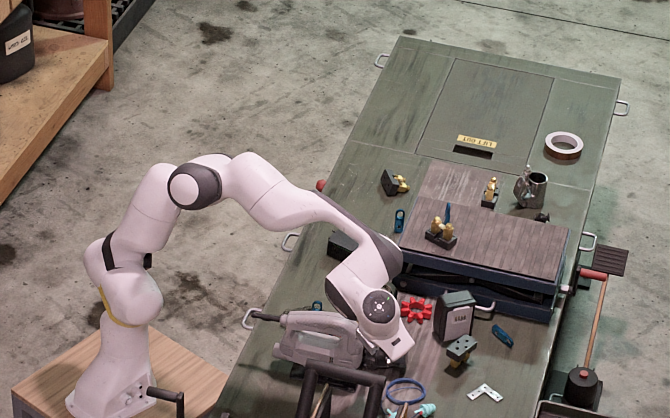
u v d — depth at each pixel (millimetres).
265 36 5833
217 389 3690
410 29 5933
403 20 5984
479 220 3884
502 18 6038
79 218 4893
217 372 3737
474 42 5882
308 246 3975
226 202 5002
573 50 5875
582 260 4864
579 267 3807
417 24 5965
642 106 5591
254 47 5766
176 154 5197
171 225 3397
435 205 3923
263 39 5815
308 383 2988
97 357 3602
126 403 3583
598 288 4759
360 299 3179
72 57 5243
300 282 3860
